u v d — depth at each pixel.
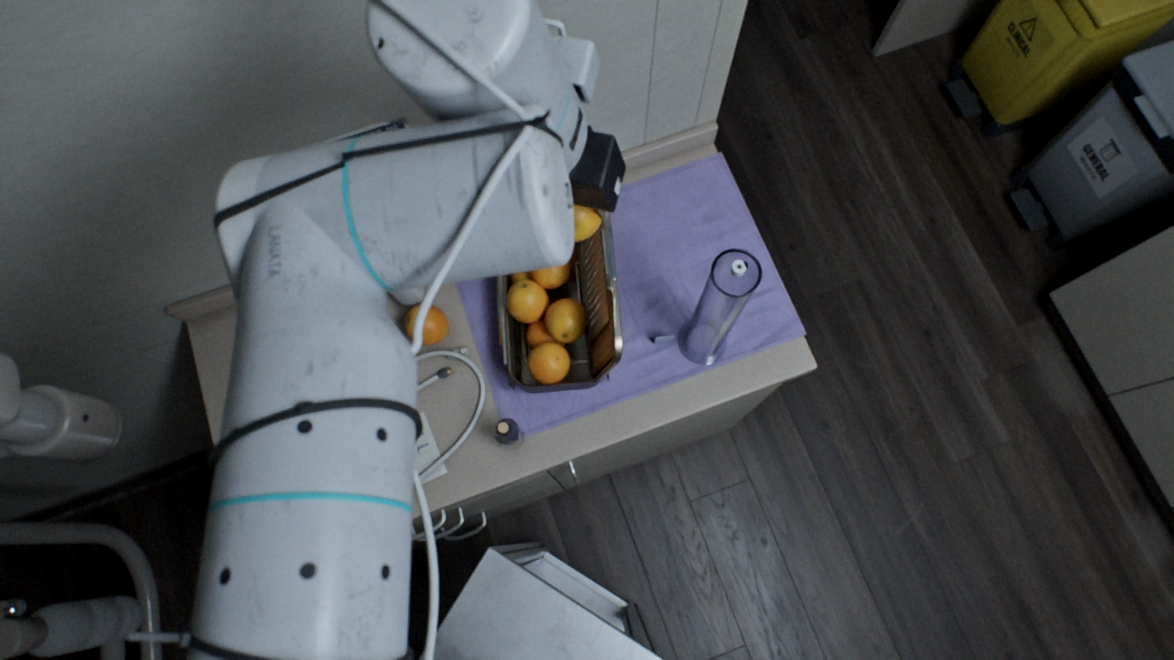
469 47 0.386
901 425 1.957
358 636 0.331
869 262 2.087
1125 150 1.713
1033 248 2.091
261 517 0.335
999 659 1.796
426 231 0.405
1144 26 1.755
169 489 1.939
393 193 0.402
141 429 1.572
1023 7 1.857
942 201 2.135
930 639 1.811
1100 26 1.655
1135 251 1.621
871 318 2.041
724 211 1.199
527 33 0.397
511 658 1.056
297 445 0.349
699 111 1.145
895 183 2.153
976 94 2.161
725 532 1.888
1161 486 1.787
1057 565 1.854
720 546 1.879
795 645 1.812
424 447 1.099
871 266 2.083
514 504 1.678
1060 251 2.087
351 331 0.382
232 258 0.422
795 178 2.163
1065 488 1.906
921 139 2.192
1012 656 1.798
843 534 1.883
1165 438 1.723
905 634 1.815
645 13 0.879
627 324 1.148
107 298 1.041
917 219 2.121
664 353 1.134
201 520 1.916
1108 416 1.947
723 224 1.192
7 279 0.918
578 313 1.032
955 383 1.987
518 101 0.432
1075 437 1.942
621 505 1.911
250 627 0.316
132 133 0.763
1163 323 1.616
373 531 0.353
